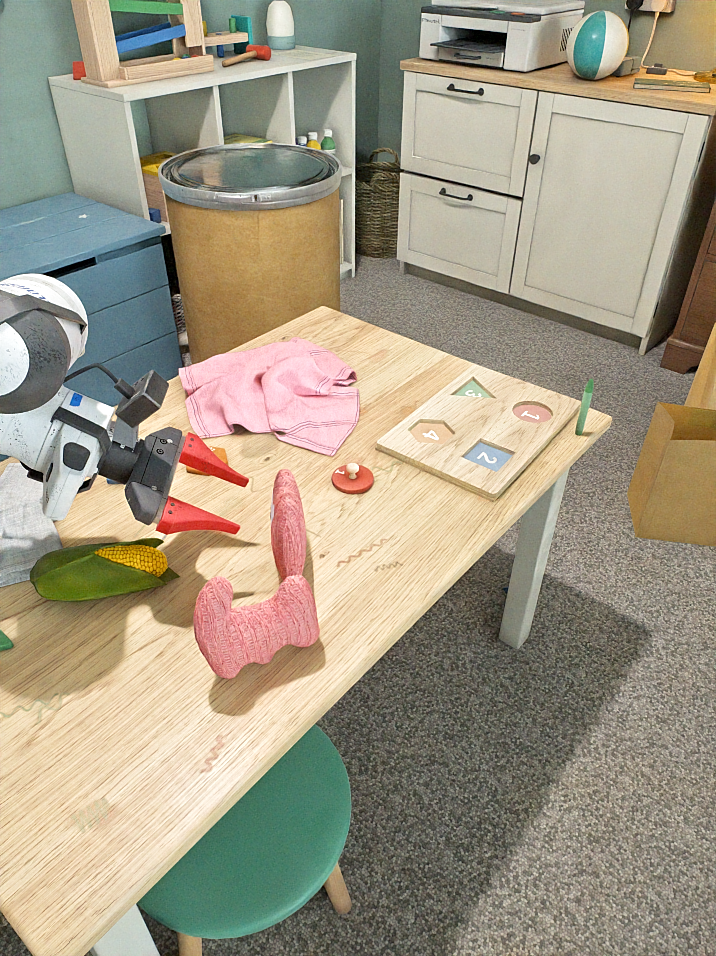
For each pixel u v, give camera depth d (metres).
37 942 0.522
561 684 1.313
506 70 2.189
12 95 1.901
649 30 2.245
